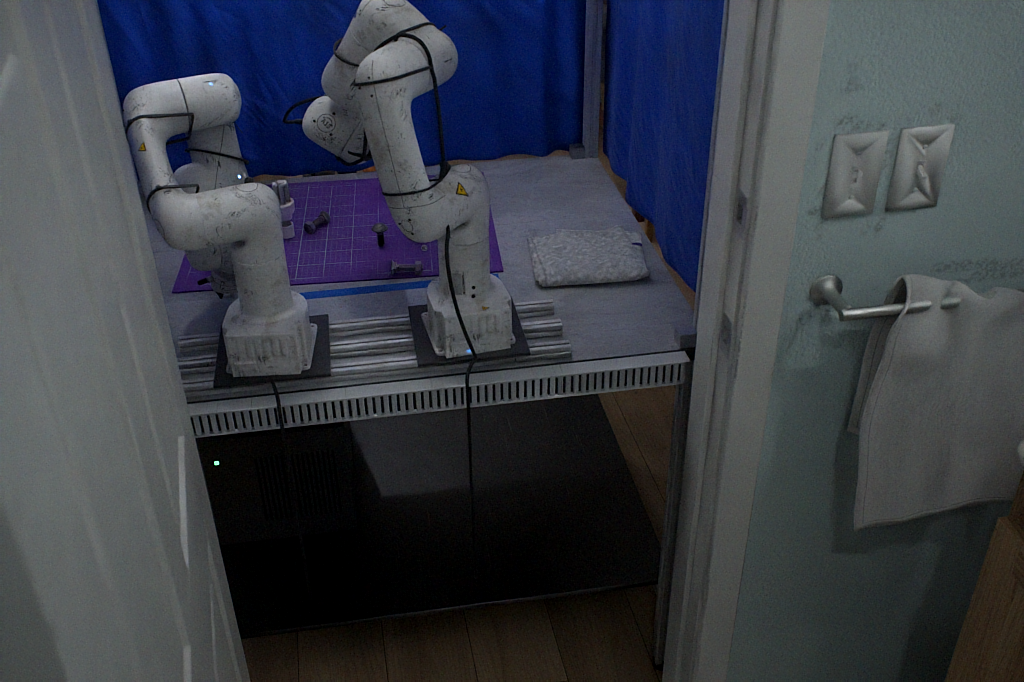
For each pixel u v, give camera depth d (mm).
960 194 1367
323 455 2027
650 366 1624
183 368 1630
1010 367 1416
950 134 1309
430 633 2196
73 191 725
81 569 546
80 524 562
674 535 1893
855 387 1518
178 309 1802
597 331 1705
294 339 1542
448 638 2184
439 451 2352
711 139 1490
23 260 540
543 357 1637
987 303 1346
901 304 1358
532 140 2317
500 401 1619
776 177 1286
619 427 2777
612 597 2268
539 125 2290
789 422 1533
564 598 2269
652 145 1955
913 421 1430
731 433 1503
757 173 1290
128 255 990
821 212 1344
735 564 1656
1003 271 1450
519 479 2262
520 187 2192
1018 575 1387
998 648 1465
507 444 2367
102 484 658
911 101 1280
